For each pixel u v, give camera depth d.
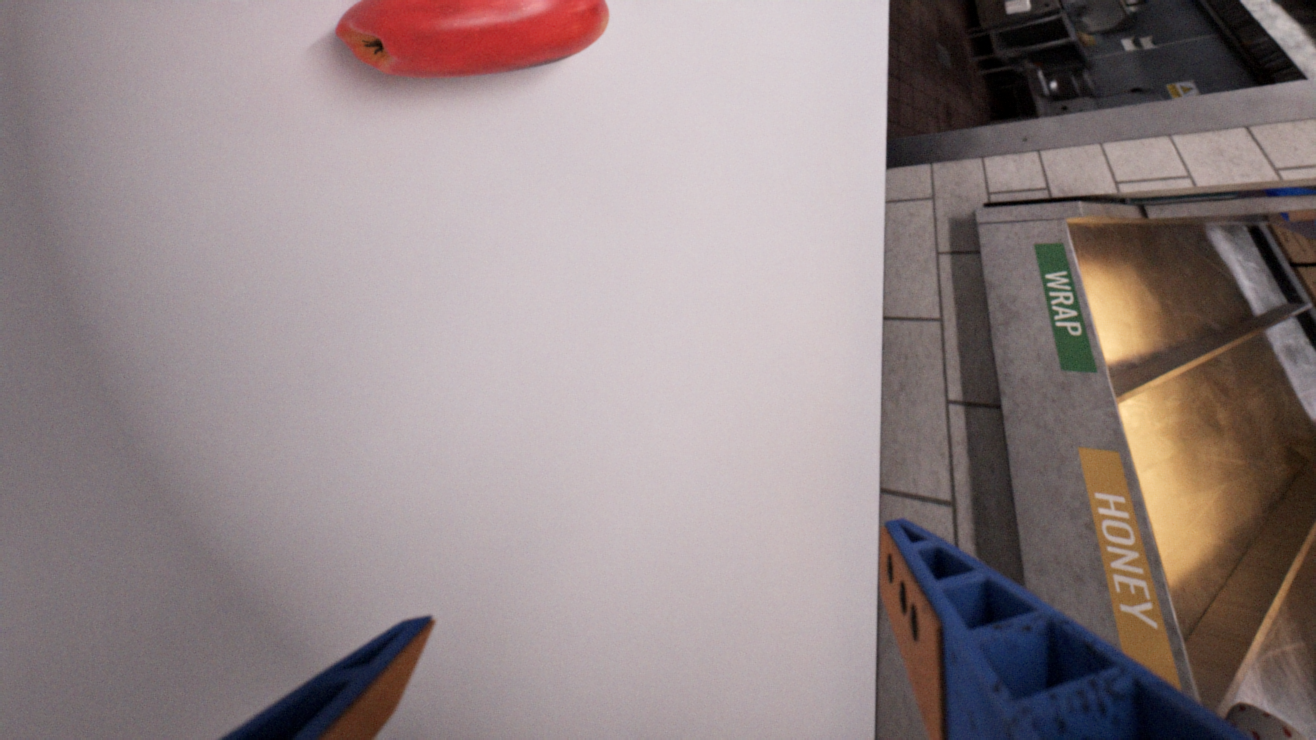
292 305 0.137
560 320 0.190
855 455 0.290
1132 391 0.386
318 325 0.140
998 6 3.847
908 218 0.562
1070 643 0.064
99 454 0.107
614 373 0.199
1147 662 0.269
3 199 0.109
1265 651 0.355
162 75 0.134
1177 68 3.512
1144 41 3.790
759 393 0.252
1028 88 3.989
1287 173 0.424
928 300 0.487
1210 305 0.642
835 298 0.330
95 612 0.100
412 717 0.127
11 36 0.118
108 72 0.127
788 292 0.297
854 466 0.285
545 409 0.175
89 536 0.103
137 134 0.127
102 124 0.123
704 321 0.242
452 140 0.184
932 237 0.532
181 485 0.113
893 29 2.511
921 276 0.507
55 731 0.093
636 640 0.171
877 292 0.373
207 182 0.133
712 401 0.229
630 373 0.204
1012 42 4.107
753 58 0.360
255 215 0.138
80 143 0.120
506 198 0.191
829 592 0.240
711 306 0.248
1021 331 0.407
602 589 0.169
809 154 0.371
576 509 0.171
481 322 0.170
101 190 0.120
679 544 0.194
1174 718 0.053
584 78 0.240
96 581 0.102
